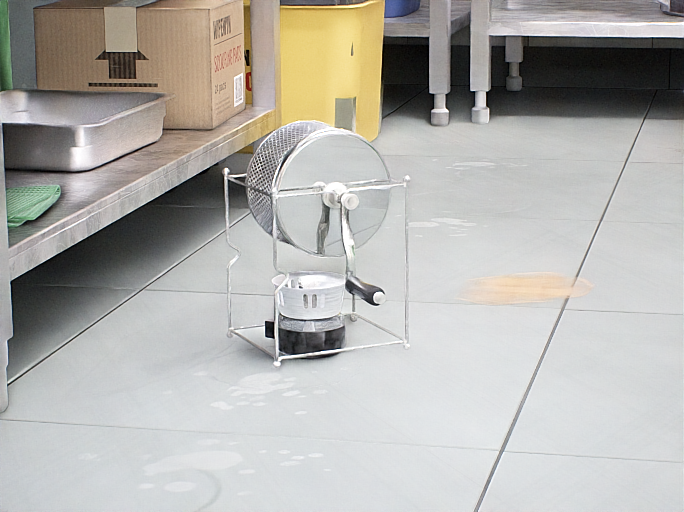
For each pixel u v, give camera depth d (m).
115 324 2.206
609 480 1.639
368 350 2.077
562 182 3.128
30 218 1.957
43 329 2.183
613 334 2.139
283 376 1.977
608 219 2.812
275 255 1.970
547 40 4.372
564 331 2.155
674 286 2.372
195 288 2.384
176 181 2.375
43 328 2.187
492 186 3.098
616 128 3.734
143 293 2.362
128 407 1.872
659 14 3.877
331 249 2.020
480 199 2.983
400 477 1.652
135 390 1.932
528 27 3.746
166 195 3.042
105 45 2.625
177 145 2.492
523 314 2.232
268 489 1.625
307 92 2.925
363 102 2.986
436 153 3.445
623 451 1.720
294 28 2.901
